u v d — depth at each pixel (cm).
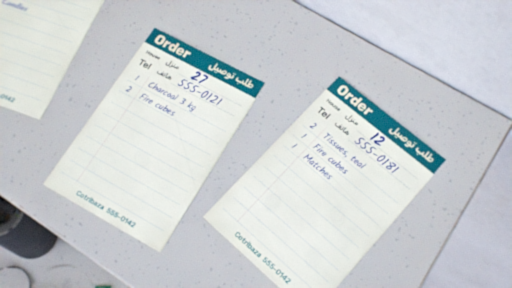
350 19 47.7
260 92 47.1
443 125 45.8
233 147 45.6
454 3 39.5
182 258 42.8
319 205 43.7
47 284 92.3
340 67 47.6
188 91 47.1
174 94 47.0
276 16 49.3
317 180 44.4
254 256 42.6
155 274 42.5
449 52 43.9
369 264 42.3
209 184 44.6
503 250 66.2
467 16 39.8
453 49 43.4
